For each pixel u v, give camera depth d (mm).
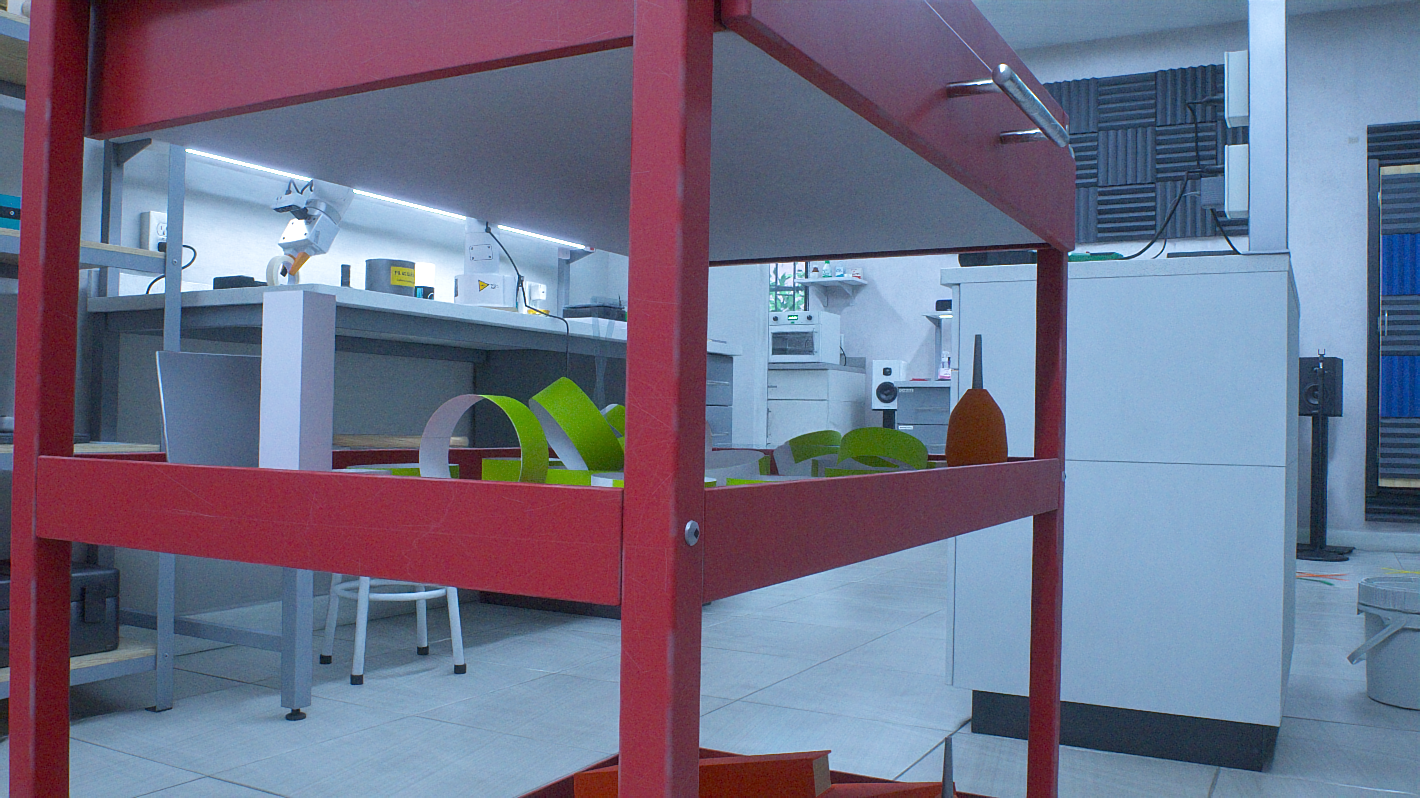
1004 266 2092
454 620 2515
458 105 621
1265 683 1866
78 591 2022
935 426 5896
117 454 713
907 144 664
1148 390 1967
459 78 571
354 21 577
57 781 657
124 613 2338
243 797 1660
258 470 555
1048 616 1059
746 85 575
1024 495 940
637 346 450
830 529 578
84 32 667
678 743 444
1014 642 2068
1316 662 2783
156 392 2571
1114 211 6123
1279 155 1877
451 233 3436
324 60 586
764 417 3954
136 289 2482
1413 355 5339
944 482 746
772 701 2323
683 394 445
